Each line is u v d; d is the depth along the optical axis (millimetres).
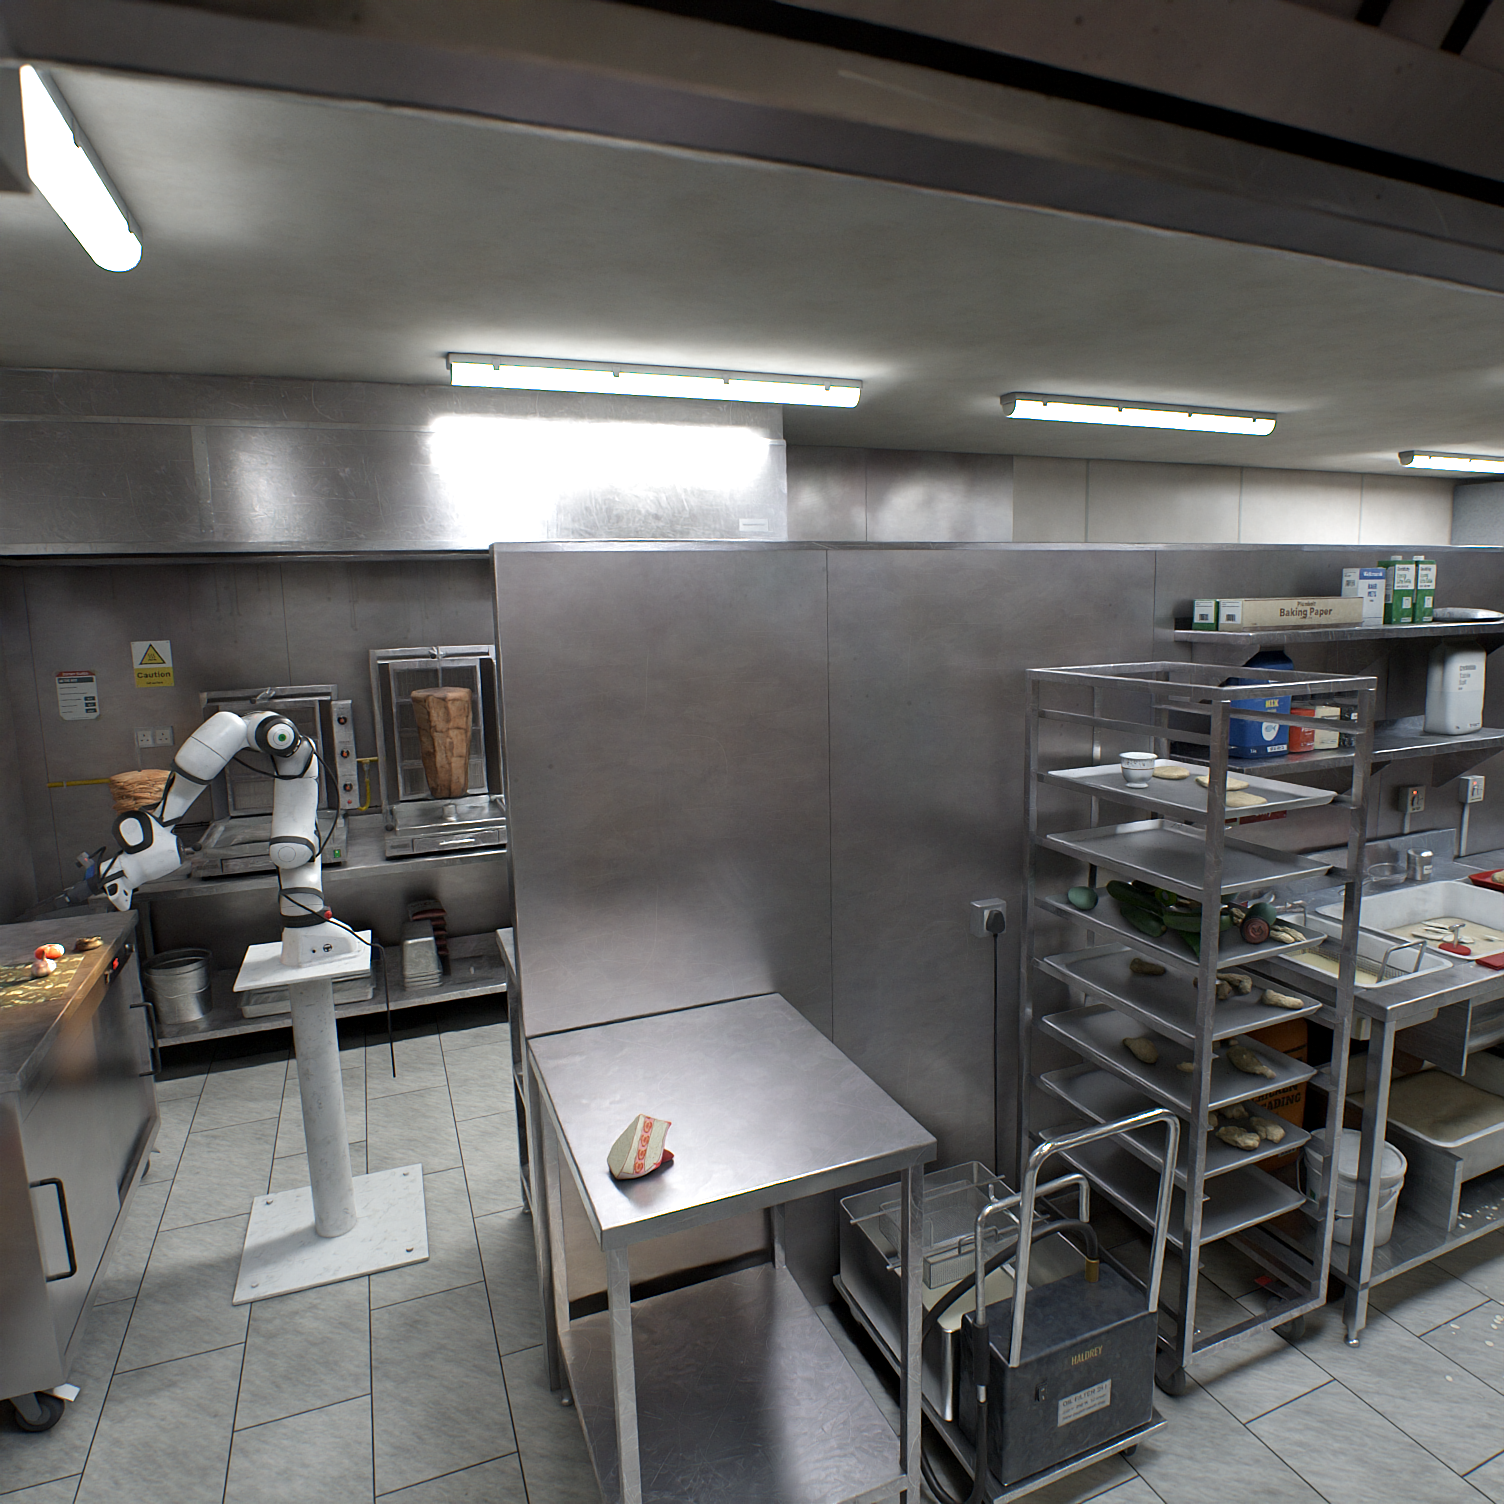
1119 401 4116
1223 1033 2080
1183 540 6353
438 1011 4411
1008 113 436
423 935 4186
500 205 1944
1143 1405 1957
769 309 2717
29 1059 2045
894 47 459
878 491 5450
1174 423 4271
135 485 3216
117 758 4193
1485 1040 2751
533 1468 2044
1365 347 3233
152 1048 4067
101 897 3555
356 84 366
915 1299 1743
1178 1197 2338
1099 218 520
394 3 337
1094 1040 2468
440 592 4626
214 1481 2008
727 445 3995
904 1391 1779
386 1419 2173
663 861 2194
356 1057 3969
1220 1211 2279
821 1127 1736
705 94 383
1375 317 2866
